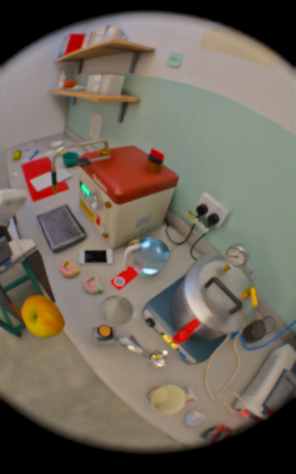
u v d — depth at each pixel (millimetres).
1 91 674
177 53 437
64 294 535
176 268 700
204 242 740
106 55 683
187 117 577
